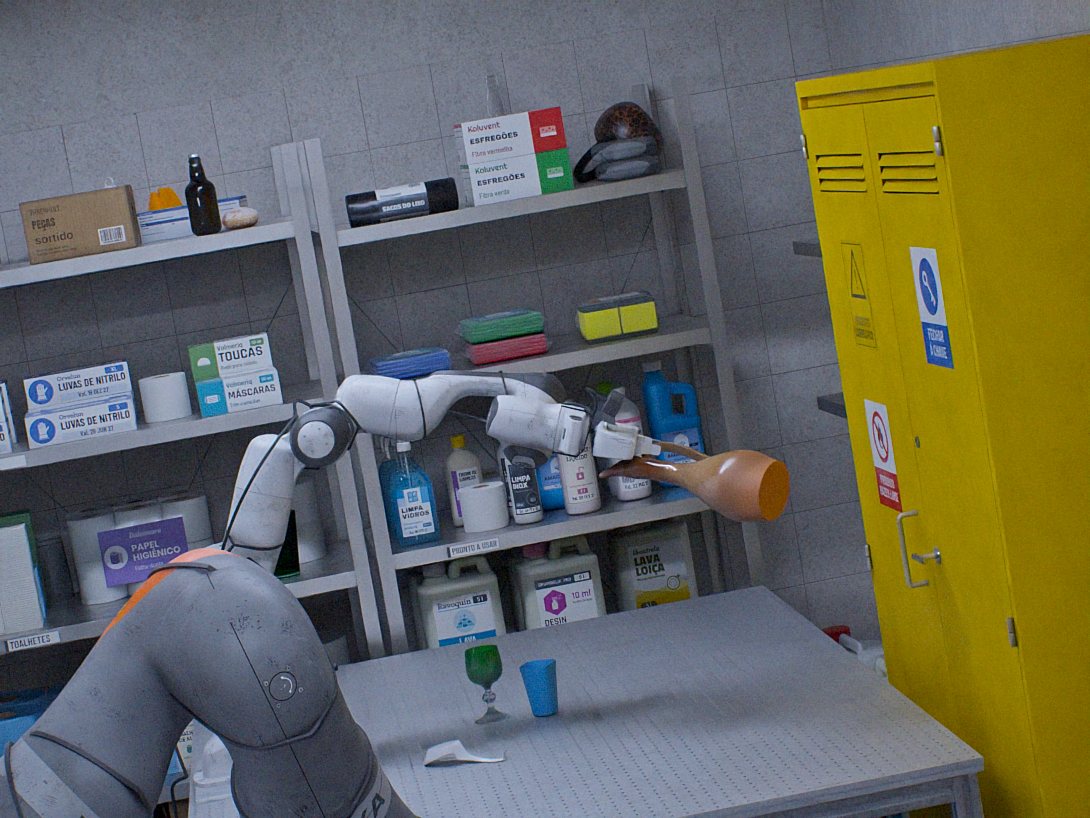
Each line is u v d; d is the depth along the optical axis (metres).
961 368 4.316
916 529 4.771
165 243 5.887
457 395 4.973
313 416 4.874
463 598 6.114
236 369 6.115
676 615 5.829
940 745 4.382
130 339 6.406
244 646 2.240
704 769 4.485
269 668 2.240
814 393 6.660
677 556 6.398
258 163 6.417
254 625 2.249
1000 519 4.254
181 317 6.419
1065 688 4.286
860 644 6.367
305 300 6.429
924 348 4.509
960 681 4.663
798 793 4.240
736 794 4.295
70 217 5.925
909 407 4.670
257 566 2.340
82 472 6.415
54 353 6.383
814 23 6.586
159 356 6.419
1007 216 4.211
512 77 6.489
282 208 6.404
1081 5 4.822
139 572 6.166
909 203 4.442
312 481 6.288
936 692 4.837
